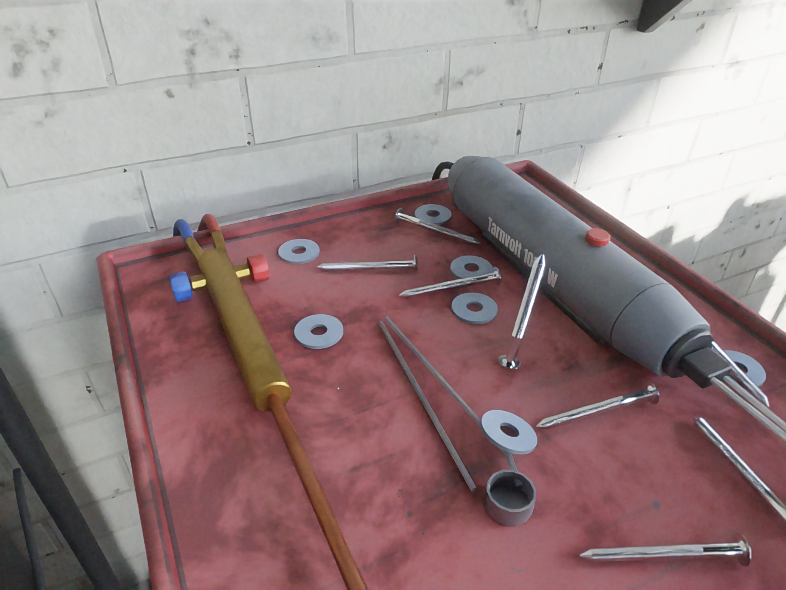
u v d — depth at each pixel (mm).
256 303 485
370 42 605
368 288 504
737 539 319
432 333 460
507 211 512
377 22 597
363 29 594
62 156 538
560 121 778
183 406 399
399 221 587
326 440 379
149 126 557
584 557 315
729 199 1056
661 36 772
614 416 398
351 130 652
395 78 640
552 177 643
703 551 313
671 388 419
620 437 384
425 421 392
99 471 767
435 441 379
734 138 963
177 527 330
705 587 308
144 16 505
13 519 749
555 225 478
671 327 392
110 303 464
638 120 841
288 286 504
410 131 686
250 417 392
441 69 658
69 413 697
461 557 319
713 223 1077
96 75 514
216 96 568
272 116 603
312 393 410
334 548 306
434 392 412
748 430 390
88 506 793
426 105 675
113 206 584
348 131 651
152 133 561
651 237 1016
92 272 612
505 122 739
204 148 591
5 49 475
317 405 401
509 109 730
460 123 710
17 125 509
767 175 1067
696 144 928
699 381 384
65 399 684
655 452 375
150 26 511
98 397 702
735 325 473
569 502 346
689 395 414
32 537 508
